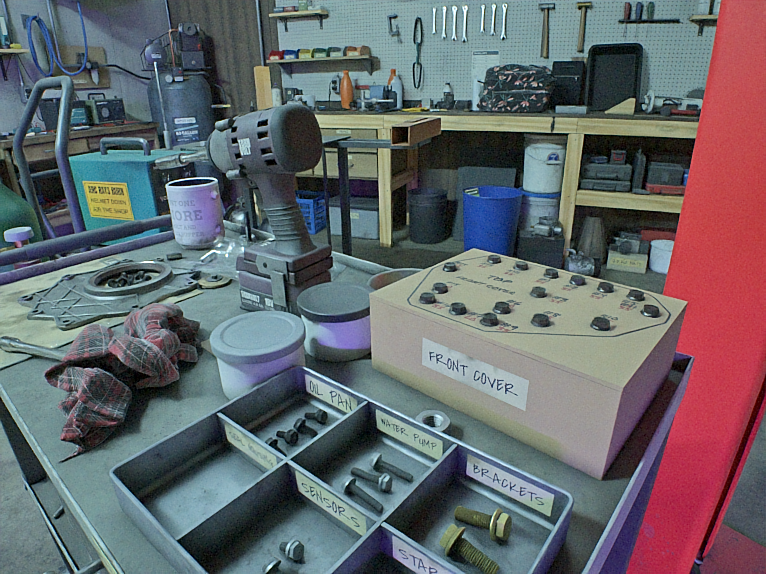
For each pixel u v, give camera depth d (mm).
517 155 3544
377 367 516
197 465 384
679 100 3052
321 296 554
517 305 457
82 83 3497
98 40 3580
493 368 406
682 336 865
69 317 631
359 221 3690
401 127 1936
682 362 504
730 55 693
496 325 420
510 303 461
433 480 339
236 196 4636
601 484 363
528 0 3145
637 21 2946
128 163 1428
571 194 2941
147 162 1407
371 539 289
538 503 324
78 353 441
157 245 943
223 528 310
